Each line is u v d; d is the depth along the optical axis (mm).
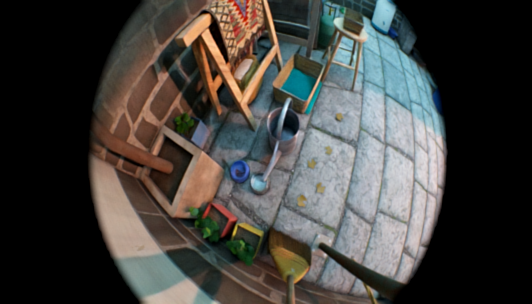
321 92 1132
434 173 753
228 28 576
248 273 558
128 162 578
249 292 413
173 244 416
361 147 946
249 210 896
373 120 1005
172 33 580
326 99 1104
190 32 429
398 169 849
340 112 1053
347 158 934
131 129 558
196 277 337
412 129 935
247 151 1024
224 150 1043
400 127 956
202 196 788
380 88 1110
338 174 906
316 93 1111
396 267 605
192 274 339
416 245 608
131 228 294
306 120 1058
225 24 546
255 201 906
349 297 595
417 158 842
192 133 957
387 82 1132
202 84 997
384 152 914
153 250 305
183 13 570
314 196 879
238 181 932
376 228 749
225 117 1143
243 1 565
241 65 987
